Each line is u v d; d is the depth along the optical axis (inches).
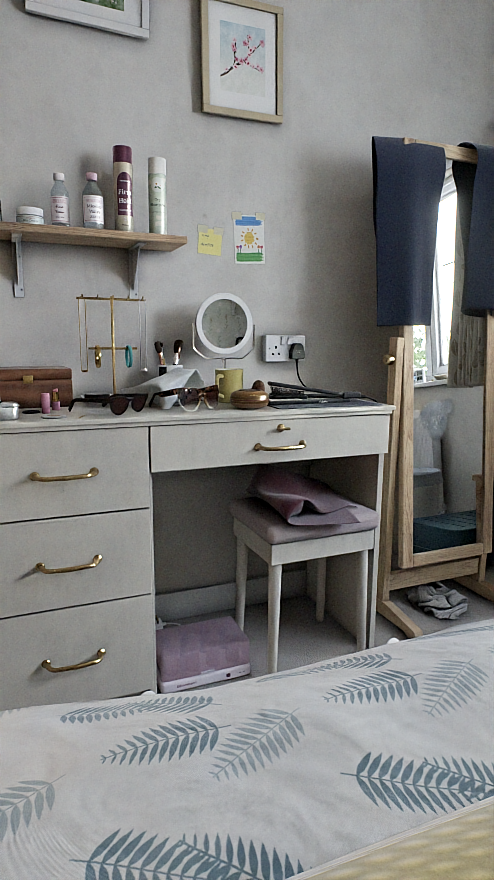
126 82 62.48
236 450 56.14
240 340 68.52
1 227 54.28
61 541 50.92
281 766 15.31
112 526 52.52
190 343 70.33
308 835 13.42
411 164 68.04
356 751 15.89
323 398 69.05
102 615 53.62
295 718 17.12
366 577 64.64
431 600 78.23
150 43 62.76
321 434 59.66
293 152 71.33
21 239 59.89
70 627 52.60
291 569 81.87
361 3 71.49
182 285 68.71
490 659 20.34
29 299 62.38
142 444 52.31
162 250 66.55
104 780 14.59
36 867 12.26
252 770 15.11
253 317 73.00
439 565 79.18
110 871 12.23
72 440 49.79
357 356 80.11
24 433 48.15
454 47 77.75
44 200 61.30
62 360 64.80
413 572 77.48
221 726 16.67
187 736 16.15
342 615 73.57
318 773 15.15
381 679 19.22
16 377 55.92
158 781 14.55
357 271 77.79
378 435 62.55
